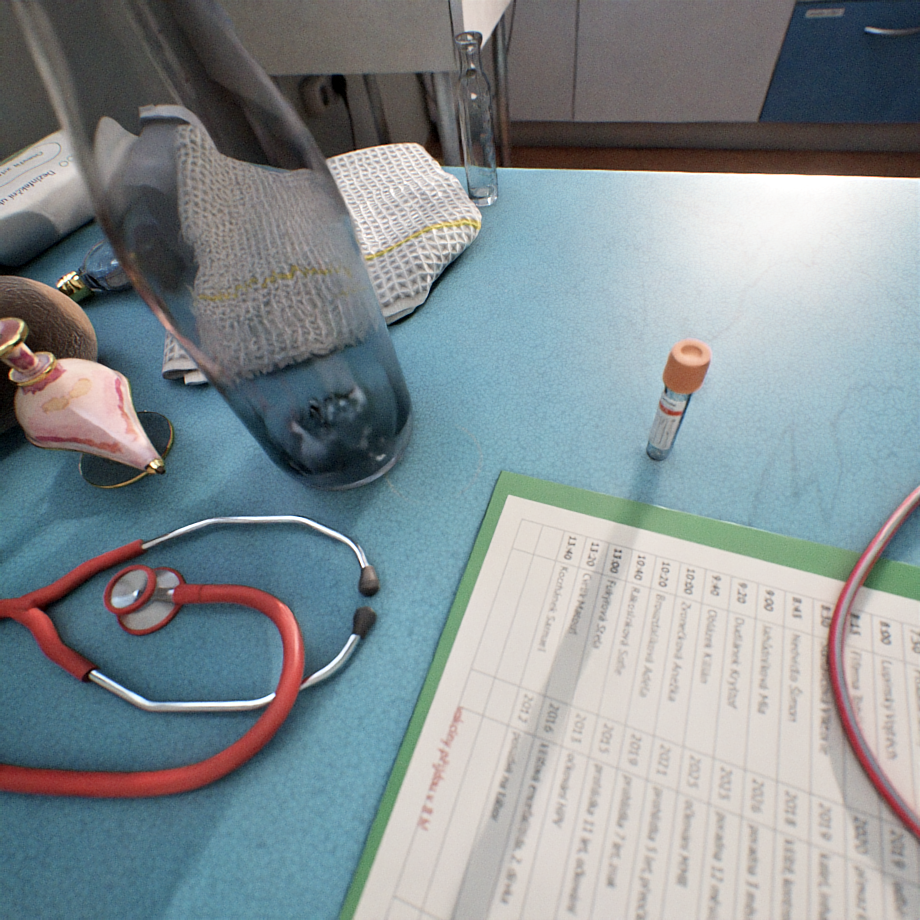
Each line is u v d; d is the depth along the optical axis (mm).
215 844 205
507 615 240
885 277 338
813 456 271
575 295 362
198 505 298
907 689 206
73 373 271
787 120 1528
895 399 285
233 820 209
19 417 267
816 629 222
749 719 206
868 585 229
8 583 283
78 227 489
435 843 195
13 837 215
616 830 191
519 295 369
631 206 413
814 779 193
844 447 272
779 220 383
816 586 231
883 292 331
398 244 384
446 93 846
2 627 269
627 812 194
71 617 267
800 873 179
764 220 385
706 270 361
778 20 1353
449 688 225
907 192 384
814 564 237
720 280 354
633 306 349
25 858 210
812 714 204
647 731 208
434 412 317
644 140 1726
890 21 1301
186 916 194
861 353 306
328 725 225
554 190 439
